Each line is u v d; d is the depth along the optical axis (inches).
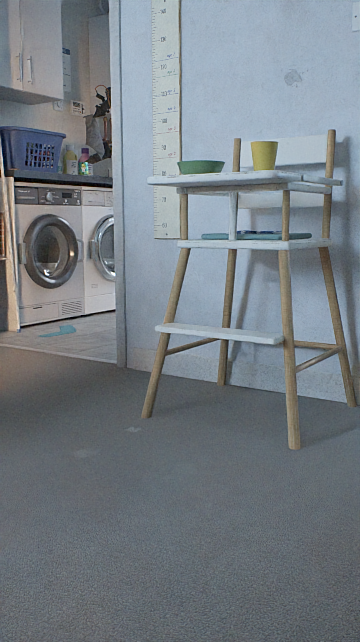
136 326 104.04
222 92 89.74
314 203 80.16
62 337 134.89
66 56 179.68
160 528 50.16
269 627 37.80
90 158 176.78
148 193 99.23
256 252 89.97
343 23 79.09
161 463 63.74
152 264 100.57
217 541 48.05
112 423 76.60
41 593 41.42
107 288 169.73
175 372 100.07
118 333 105.75
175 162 95.08
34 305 148.46
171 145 95.09
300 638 36.79
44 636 37.10
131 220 101.80
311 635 37.05
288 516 52.08
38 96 158.76
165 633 37.31
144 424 76.15
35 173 141.32
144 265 101.49
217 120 90.76
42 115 174.23
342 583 42.37
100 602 40.40
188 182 68.68
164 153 95.98
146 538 48.58
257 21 85.43
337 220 82.75
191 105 92.85
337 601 40.36
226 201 91.63
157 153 96.70
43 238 163.83
